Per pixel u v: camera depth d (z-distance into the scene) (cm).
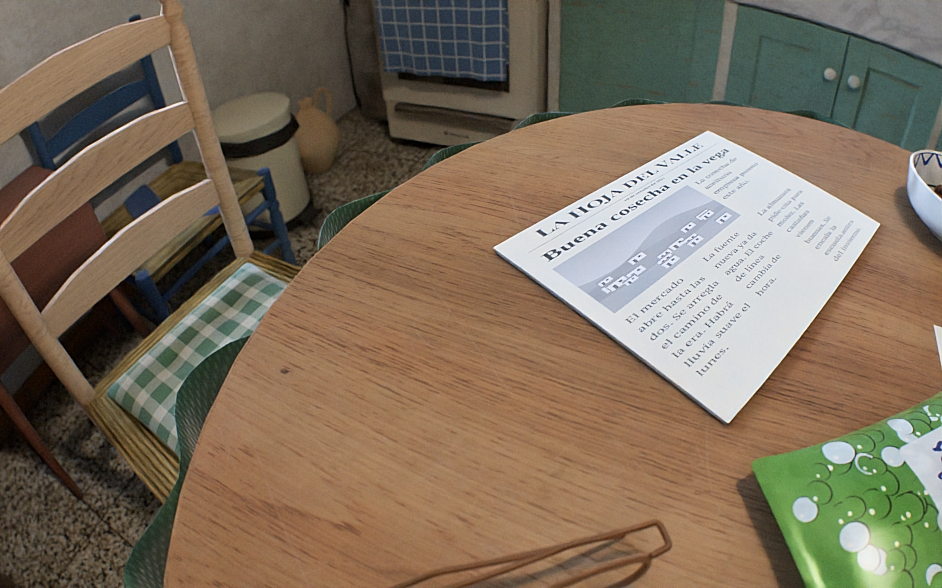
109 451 115.0
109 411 70.5
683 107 58.9
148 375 69.6
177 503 29.3
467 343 35.2
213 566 24.7
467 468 28.9
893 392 29.7
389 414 31.6
